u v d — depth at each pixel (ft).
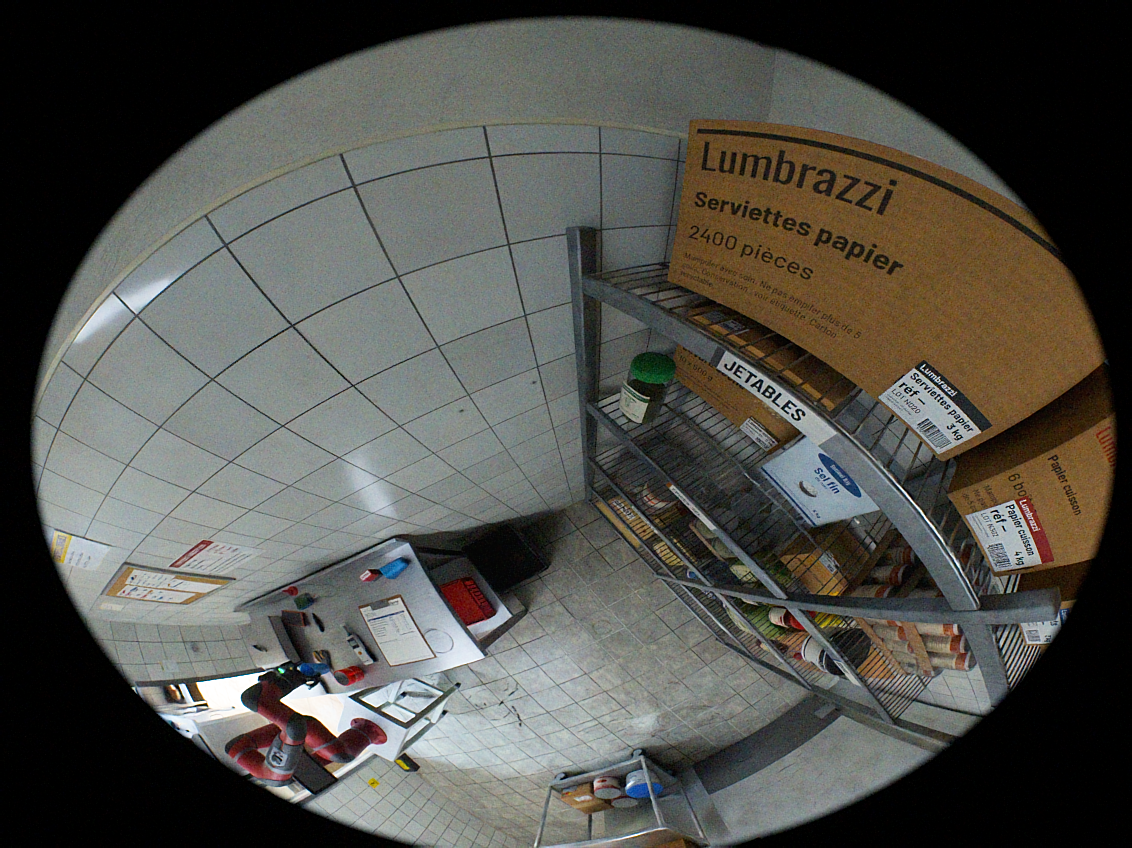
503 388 1.869
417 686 3.660
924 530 0.442
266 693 0.715
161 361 0.416
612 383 2.548
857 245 0.394
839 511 1.281
